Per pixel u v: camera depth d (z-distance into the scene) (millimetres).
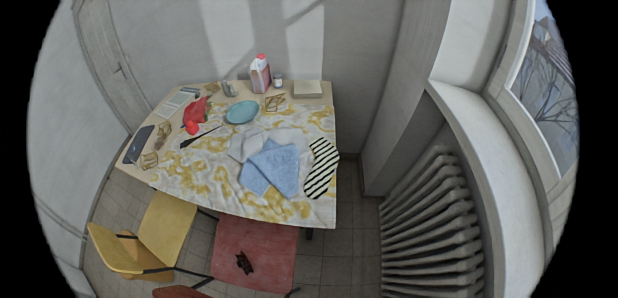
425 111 532
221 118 659
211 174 476
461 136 277
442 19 296
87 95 759
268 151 503
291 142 554
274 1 587
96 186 915
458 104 337
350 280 760
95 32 446
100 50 612
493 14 172
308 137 573
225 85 727
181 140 579
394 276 579
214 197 424
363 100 946
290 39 727
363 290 701
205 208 1097
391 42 659
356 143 1244
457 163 421
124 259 249
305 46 748
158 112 731
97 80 863
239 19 654
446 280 232
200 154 530
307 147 536
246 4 596
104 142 1129
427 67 431
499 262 77
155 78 928
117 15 449
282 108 685
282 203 418
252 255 546
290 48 764
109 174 1185
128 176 1221
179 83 965
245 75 904
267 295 705
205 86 813
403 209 688
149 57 784
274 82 776
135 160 499
